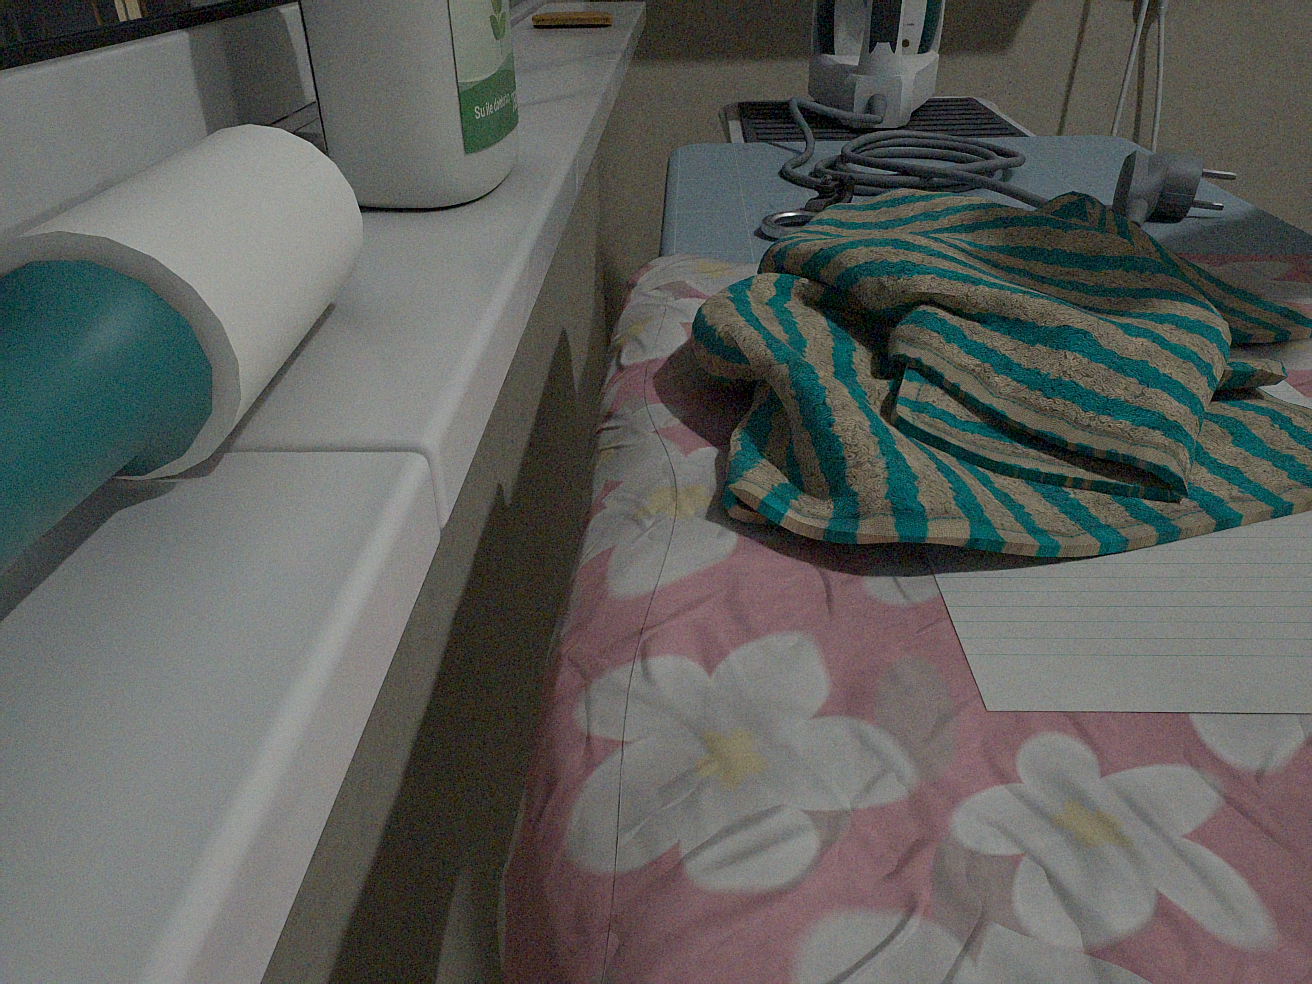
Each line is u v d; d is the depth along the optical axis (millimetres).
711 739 234
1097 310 388
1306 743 239
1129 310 386
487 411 274
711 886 196
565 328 1040
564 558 1030
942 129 911
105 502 197
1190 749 237
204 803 130
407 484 203
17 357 160
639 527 316
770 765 228
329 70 361
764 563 301
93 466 164
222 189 220
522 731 776
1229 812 221
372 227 366
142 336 178
